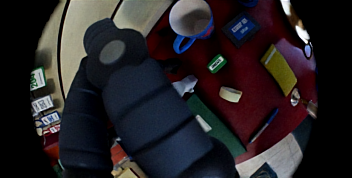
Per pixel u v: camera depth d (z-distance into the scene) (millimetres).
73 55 120
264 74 196
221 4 199
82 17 83
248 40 187
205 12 188
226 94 214
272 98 193
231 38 206
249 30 175
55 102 130
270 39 161
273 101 192
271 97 194
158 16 231
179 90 213
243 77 229
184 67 304
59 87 126
